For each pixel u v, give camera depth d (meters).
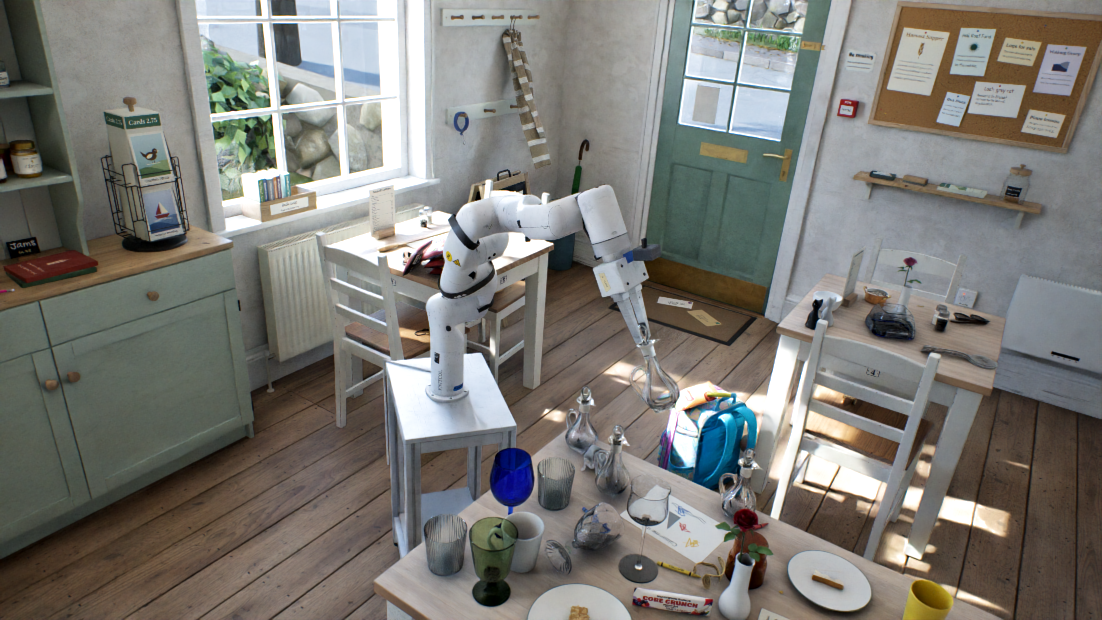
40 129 2.321
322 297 3.444
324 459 2.947
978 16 3.405
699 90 4.312
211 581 2.336
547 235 1.458
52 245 2.491
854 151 3.915
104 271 2.349
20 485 2.305
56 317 2.239
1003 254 3.675
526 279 3.315
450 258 1.705
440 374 2.035
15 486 2.293
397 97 3.781
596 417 3.363
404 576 1.426
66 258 2.345
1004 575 2.597
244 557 2.439
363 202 3.570
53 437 2.347
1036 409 3.702
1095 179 3.364
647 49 4.390
